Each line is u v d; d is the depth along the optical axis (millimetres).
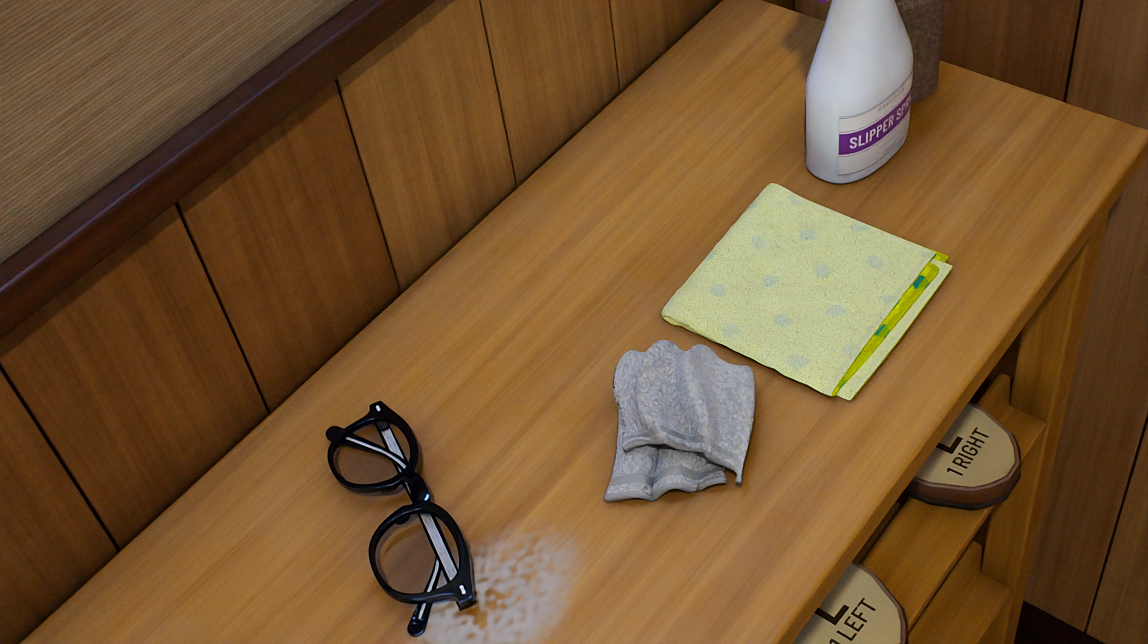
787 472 692
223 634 667
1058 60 939
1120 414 1121
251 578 687
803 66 907
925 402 711
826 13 1046
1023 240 779
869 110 790
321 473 726
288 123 688
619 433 712
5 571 657
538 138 865
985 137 840
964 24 970
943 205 805
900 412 708
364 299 791
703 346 713
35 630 682
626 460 696
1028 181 810
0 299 582
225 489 727
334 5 691
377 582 677
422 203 798
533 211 844
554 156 876
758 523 673
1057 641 1388
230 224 684
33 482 649
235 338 725
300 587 680
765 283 769
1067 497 1233
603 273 801
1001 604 1146
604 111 901
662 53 941
